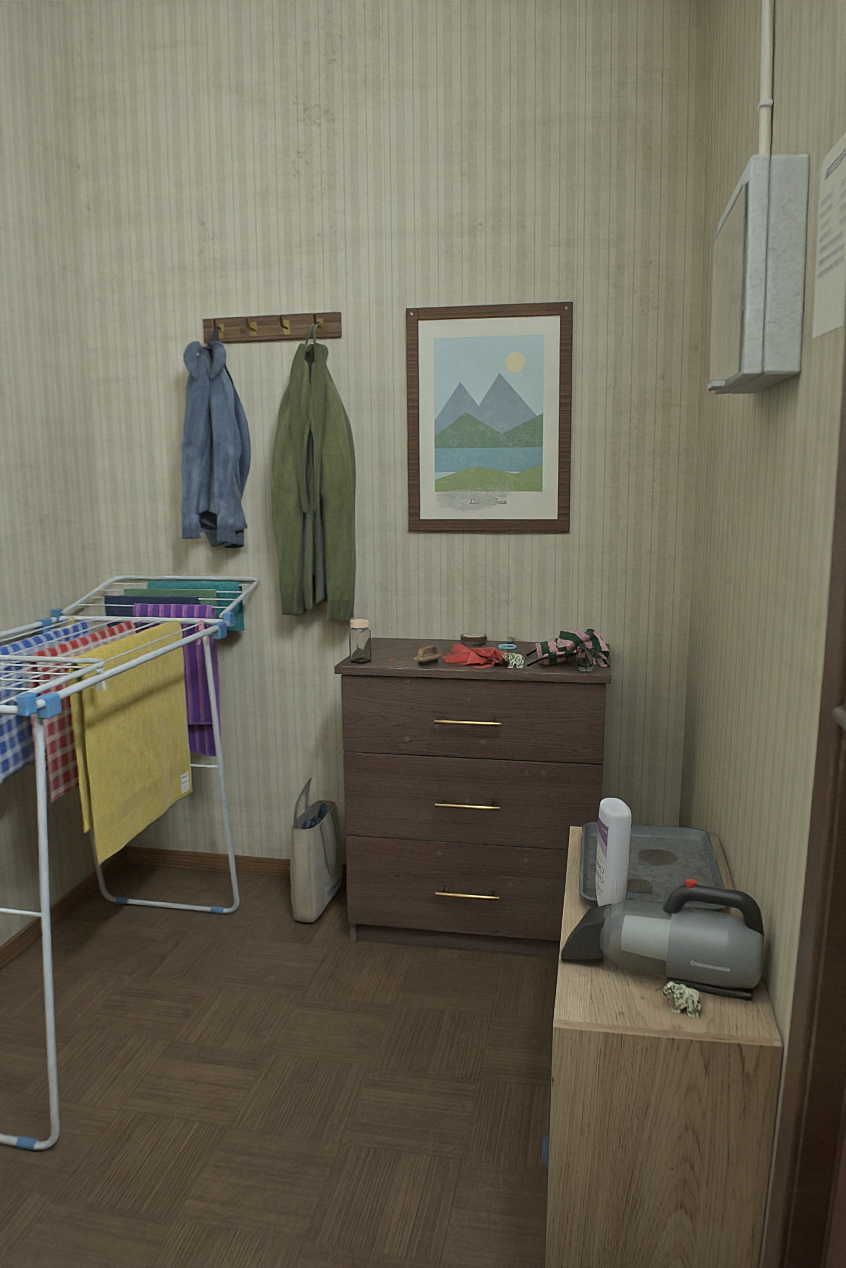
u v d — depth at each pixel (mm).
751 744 1470
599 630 2551
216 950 2437
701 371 2319
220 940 2490
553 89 2300
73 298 2594
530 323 2415
